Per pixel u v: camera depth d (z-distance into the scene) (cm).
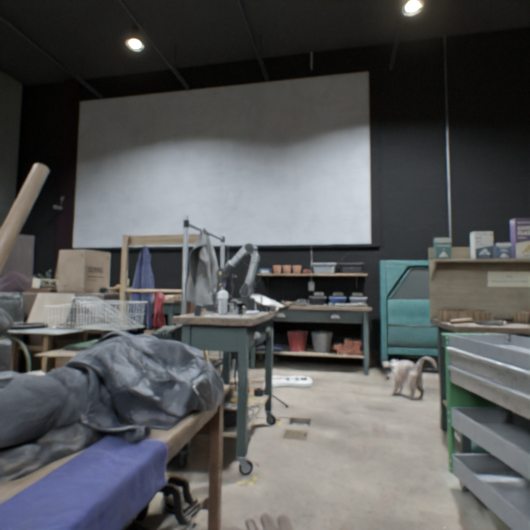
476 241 259.2
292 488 182.2
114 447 92.2
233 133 540.6
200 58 545.4
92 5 444.7
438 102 488.9
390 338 434.3
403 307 433.3
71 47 523.2
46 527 61.7
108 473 79.8
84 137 591.4
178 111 561.4
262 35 494.5
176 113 561.8
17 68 574.9
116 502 74.1
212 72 558.4
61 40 508.5
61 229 584.2
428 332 425.6
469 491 181.0
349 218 497.4
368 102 504.5
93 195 579.7
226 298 215.5
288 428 260.4
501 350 148.7
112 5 444.4
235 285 525.0
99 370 107.8
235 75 550.4
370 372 438.7
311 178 512.1
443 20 463.8
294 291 507.5
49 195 599.6
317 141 514.5
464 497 175.7
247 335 198.6
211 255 306.6
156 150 563.7
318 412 294.7
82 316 338.0
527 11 447.6
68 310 330.4
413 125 493.0
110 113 585.2
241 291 229.3
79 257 348.4
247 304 229.4
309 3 438.3
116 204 570.2
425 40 498.6
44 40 508.8
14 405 83.2
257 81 538.4
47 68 574.1
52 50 530.2
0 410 82.3
